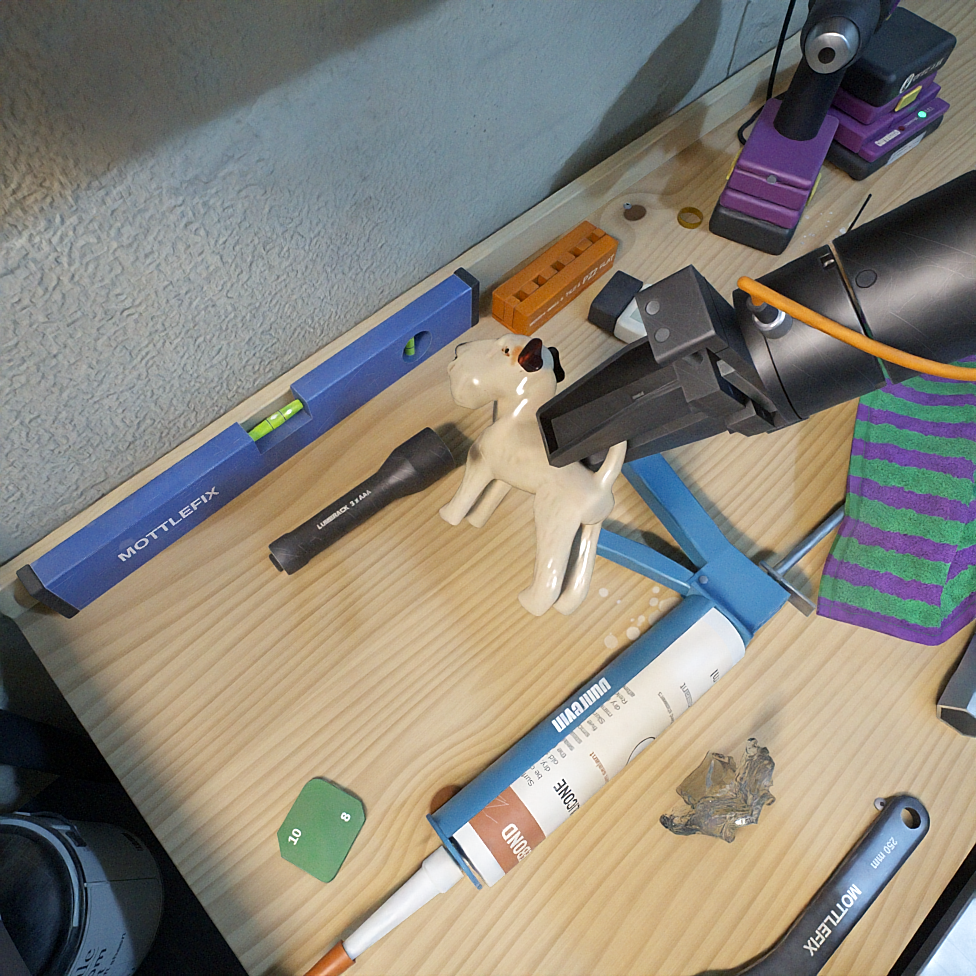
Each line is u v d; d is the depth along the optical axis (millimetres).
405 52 453
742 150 610
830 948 401
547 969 405
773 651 491
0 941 323
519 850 393
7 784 717
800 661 488
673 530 510
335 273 549
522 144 602
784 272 255
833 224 682
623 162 662
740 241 661
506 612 503
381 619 500
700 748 461
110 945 569
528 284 600
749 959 407
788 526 534
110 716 468
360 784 450
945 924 436
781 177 596
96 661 484
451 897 421
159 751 458
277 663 485
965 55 813
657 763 457
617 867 429
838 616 498
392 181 524
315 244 513
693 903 420
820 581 508
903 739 464
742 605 462
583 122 642
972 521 501
